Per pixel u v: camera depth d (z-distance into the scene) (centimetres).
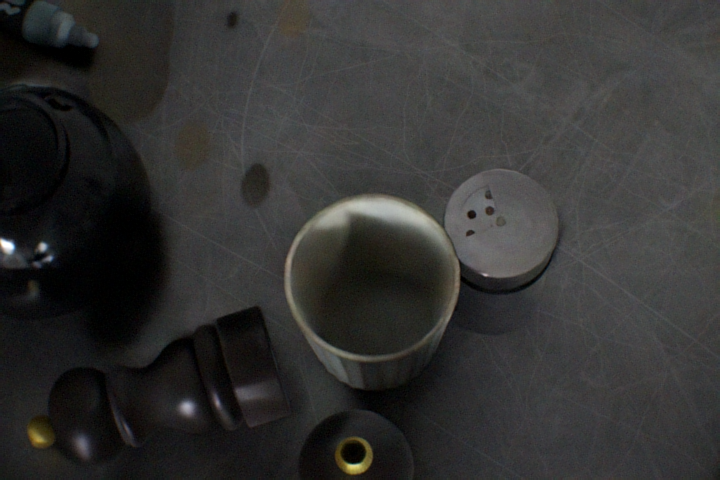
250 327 70.3
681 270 76.2
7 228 67.8
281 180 78.4
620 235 77.0
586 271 76.4
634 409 73.8
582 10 81.5
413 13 81.6
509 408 74.0
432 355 71.5
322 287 72.6
